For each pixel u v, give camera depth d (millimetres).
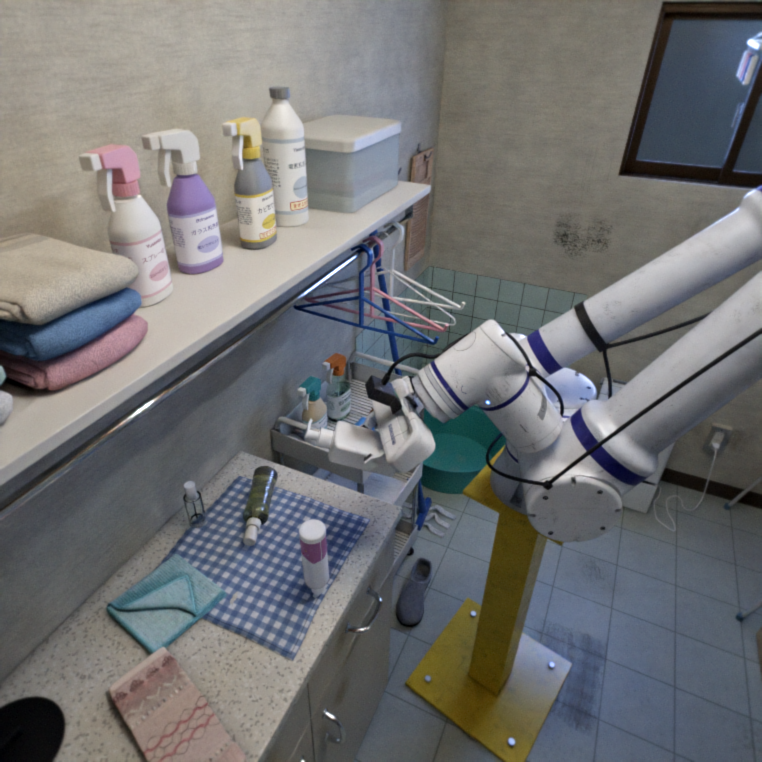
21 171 747
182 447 1194
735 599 1988
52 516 930
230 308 816
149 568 1103
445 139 2145
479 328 898
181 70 947
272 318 961
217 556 1128
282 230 1107
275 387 1488
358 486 1457
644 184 1938
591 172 1988
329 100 1386
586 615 1923
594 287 2185
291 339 1503
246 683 919
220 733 843
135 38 854
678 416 858
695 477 2406
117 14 818
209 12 973
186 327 765
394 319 1285
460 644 1813
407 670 1753
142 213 768
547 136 1991
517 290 2323
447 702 1662
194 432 1219
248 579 1083
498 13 1871
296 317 1499
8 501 592
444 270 2419
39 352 593
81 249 686
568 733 1611
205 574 1092
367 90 1550
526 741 1579
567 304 2263
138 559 1121
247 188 954
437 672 1736
